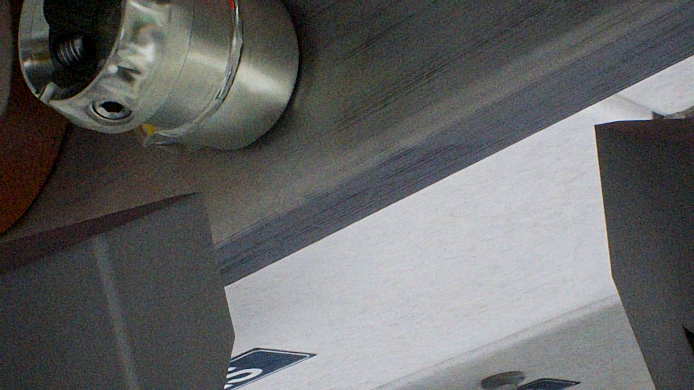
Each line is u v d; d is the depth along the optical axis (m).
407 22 0.289
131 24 0.272
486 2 0.276
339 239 0.370
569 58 0.265
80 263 0.067
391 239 0.377
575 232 0.401
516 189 0.358
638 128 0.076
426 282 0.421
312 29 0.308
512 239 0.396
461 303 0.450
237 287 0.393
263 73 0.299
